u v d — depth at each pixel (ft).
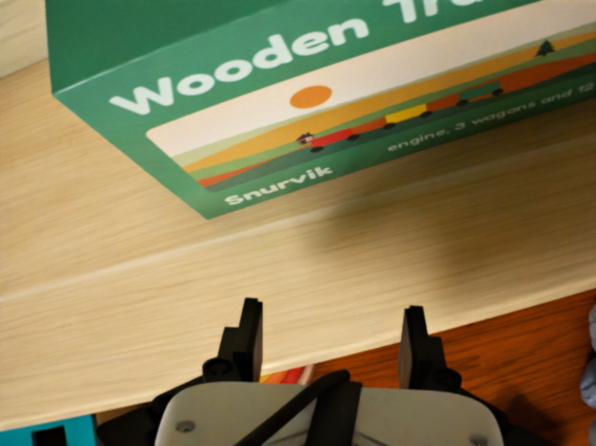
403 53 0.857
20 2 1.224
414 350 0.842
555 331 2.340
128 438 0.730
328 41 0.796
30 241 1.297
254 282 1.170
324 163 1.112
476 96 1.012
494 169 1.121
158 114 0.856
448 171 1.138
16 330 1.258
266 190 1.157
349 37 0.798
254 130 0.956
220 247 1.200
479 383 2.361
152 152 0.942
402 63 0.879
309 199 1.183
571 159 1.094
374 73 0.888
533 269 1.067
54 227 1.291
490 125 1.120
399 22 0.790
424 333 0.867
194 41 0.735
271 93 0.876
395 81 0.919
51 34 0.780
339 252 1.148
